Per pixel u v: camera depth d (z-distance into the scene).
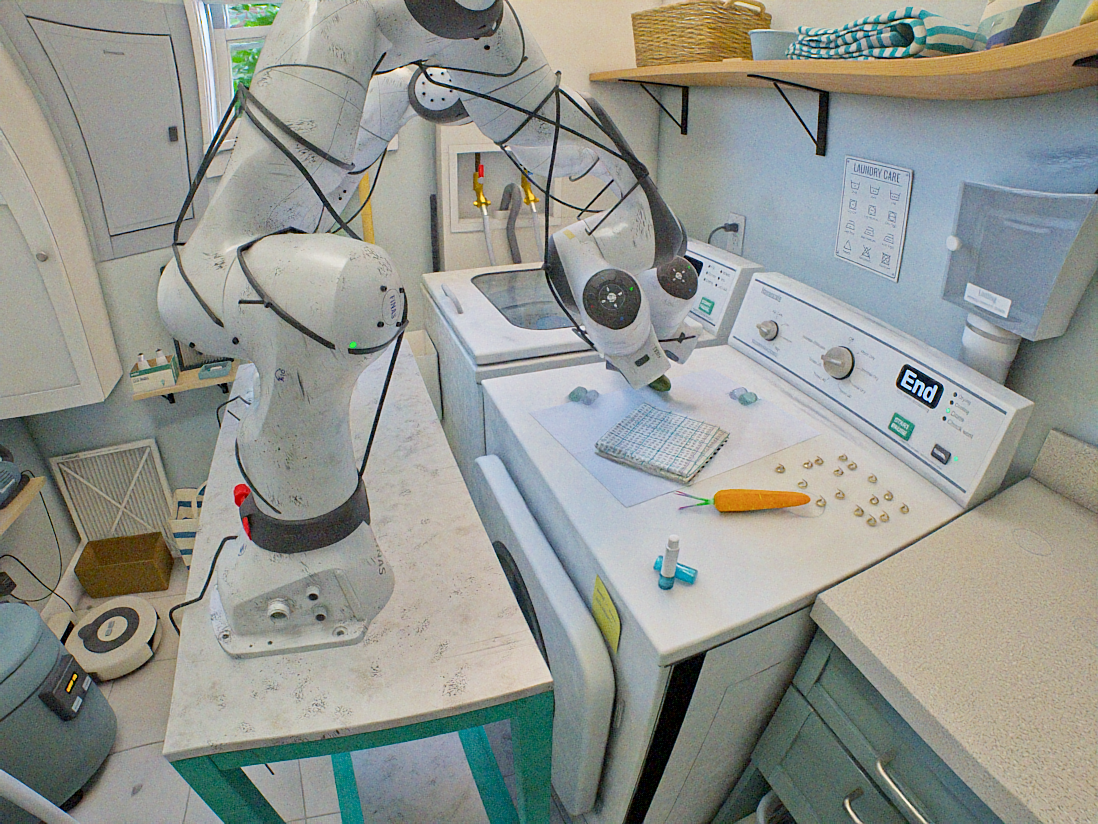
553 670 0.800
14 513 1.192
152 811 1.057
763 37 1.010
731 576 0.653
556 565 0.804
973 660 0.499
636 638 0.620
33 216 1.117
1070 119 0.683
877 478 0.818
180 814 1.055
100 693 1.142
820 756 0.643
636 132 1.786
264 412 0.435
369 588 0.566
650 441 0.893
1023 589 0.583
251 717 0.442
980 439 0.727
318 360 0.406
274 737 0.428
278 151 0.388
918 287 1.020
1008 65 0.553
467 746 1.186
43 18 1.120
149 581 1.658
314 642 0.525
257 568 0.504
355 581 0.542
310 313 0.383
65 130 1.214
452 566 0.650
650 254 0.717
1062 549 0.644
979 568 0.625
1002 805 0.392
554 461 0.870
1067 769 0.400
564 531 0.798
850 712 0.598
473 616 0.583
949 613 0.564
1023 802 0.378
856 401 0.963
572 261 0.703
